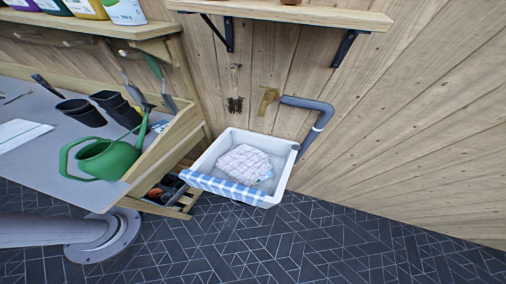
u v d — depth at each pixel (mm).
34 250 1074
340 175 944
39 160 573
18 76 947
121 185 521
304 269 1072
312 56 423
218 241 1163
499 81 354
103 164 455
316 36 382
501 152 502
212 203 1359
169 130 585
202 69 568
